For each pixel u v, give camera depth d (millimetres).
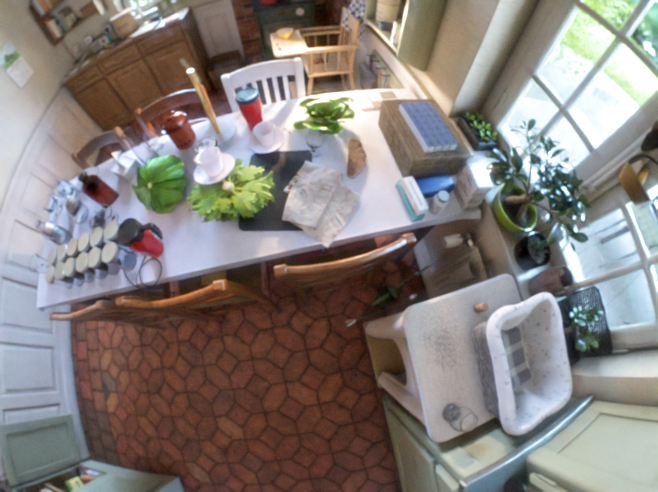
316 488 1063
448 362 580
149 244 660
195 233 769
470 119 844
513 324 512
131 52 1376
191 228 775
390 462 1120
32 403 723
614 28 184
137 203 816
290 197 780
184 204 807
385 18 861
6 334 702
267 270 1315
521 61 539
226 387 1279
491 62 614
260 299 1048
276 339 1385
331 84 2131
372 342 1349
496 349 455
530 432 404
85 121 1681
